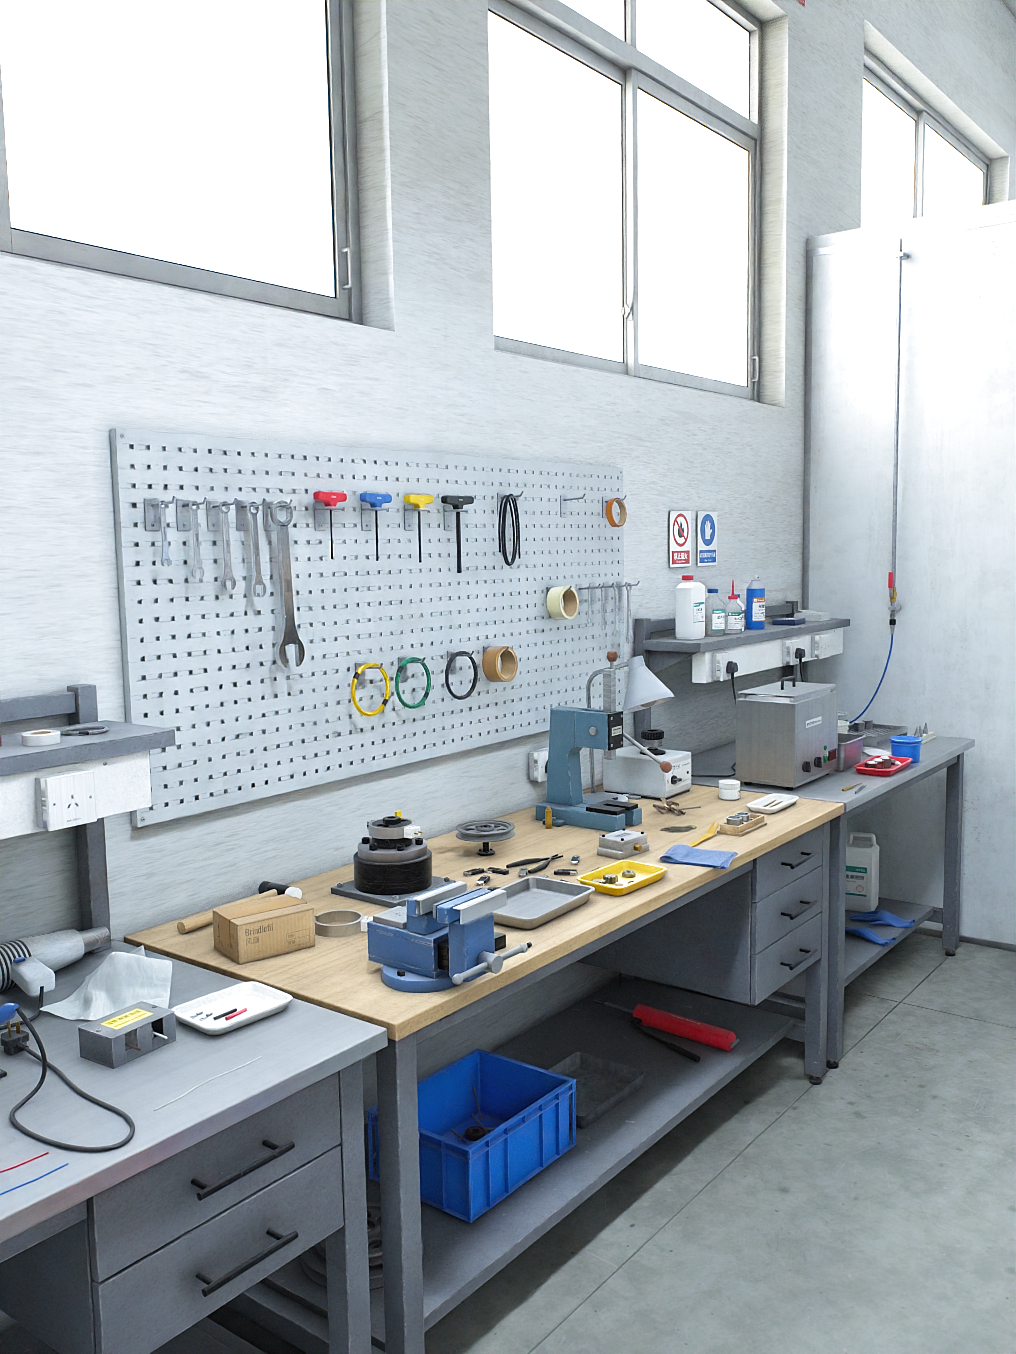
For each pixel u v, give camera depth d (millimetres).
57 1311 1565
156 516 2318
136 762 2048
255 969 2139
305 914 2236
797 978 3799
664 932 3204
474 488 3111
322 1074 1755
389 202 2837
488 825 2919
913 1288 2516
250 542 2515
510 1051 3291
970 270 4386
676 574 4055
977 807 4570
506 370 3231
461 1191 2468
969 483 4465
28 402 2119
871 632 4758
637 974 3272
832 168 4927
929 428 4536
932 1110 3295
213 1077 1700
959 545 4511
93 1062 1761
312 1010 1944
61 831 2220
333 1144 1825
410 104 2869
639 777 3503
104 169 2359
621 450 3727
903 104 5967
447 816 3134
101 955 2227
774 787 3629
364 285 2915
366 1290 1905
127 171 2401
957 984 4218
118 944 2288
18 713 2095
